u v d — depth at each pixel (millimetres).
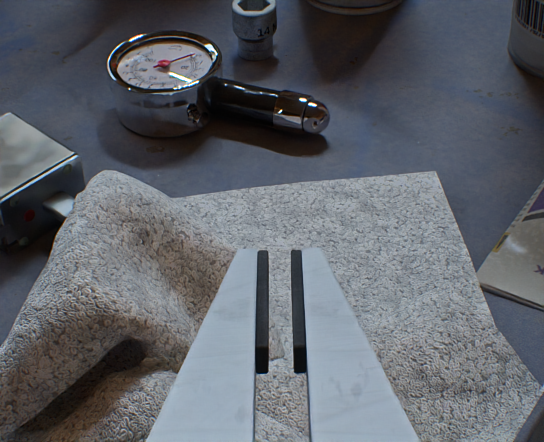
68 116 584
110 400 405
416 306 442
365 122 573
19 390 404
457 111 578
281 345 440
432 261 490
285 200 523
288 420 410
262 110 558
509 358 433
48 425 427
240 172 546
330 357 180
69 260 409
